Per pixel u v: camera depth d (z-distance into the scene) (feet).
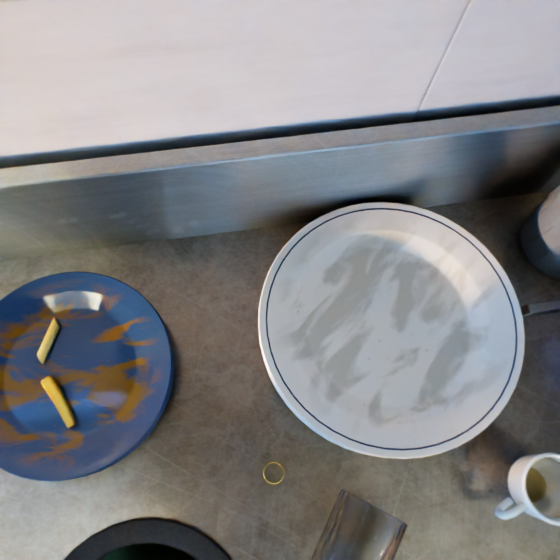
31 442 1.557
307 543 1.557
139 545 3.302
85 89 1.221
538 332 1.804
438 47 1.271
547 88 1.510
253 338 1.764
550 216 1.699
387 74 1.338
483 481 1.633
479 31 1.240
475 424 1.535
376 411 1.576
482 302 1.691
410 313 1.699
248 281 1.833
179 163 1.423
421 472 1.636
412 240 1.765
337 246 1.748
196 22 1.083
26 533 1.541
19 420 1.588
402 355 1.651
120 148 1.467
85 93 1.234
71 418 1.571
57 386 1.602
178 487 1.598
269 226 1.904
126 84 1.226
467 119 1.503
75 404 1.610
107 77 1.195
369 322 1.685
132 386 1.635
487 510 1.604
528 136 1.560
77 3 0.996
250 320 1.785
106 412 1.605
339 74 1.309
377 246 1.773
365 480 1.622
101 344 1.677
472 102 1.519
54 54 1.106
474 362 1.635
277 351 1.597
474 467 1.646
